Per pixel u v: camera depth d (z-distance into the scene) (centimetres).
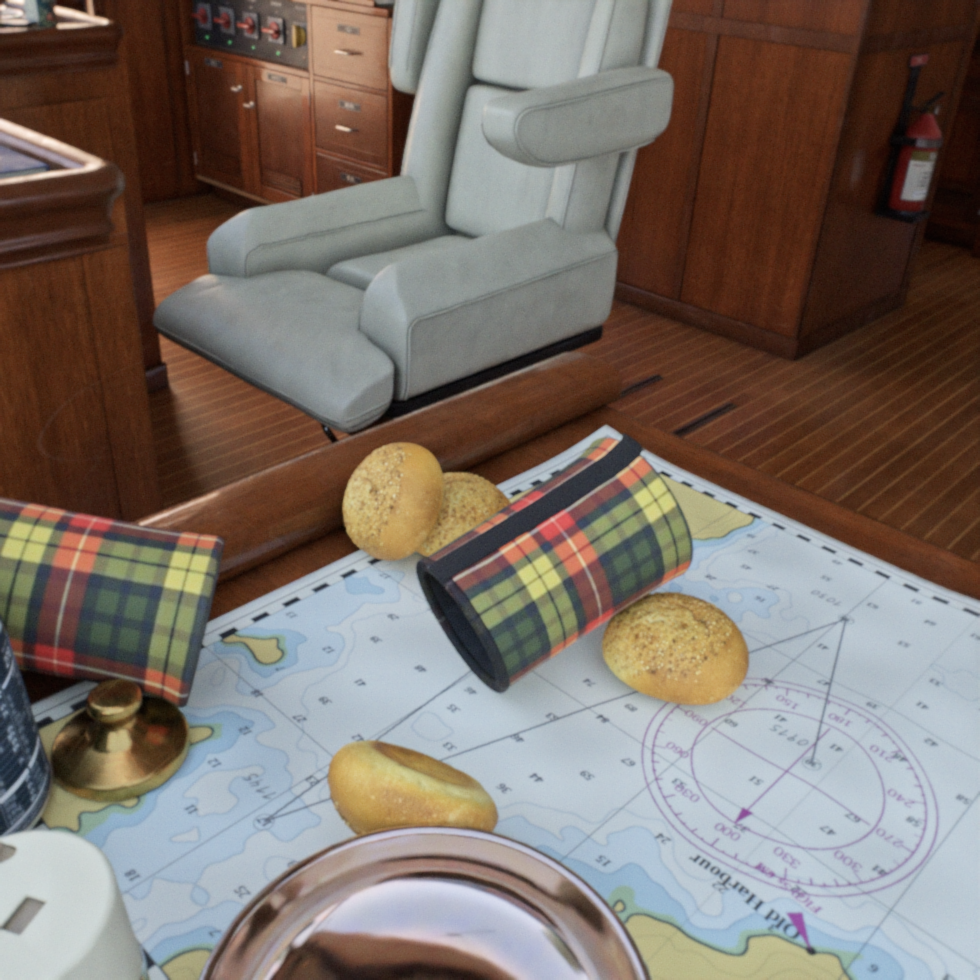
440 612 54.2
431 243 211.0
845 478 262.8
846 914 42.7
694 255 342.0
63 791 46.2
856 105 294.8
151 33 416.3
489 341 180.8
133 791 45.7
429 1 210.0
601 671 55.3
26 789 42.9
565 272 189.6
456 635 54.3
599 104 171.1
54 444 133.1
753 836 45.8
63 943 27.7
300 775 47.8
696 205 335.0
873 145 313.2
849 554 66.8
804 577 64.2
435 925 38.1
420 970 36.9
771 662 56.8
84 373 132.4
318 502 63.9
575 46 192.1
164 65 425.4
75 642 46.1
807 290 318.0
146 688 48.1
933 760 50.8
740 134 315.9
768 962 40.6
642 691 51.9
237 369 176.6
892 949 41.4
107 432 138.3
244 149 419.5
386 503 59.0
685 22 315.2
